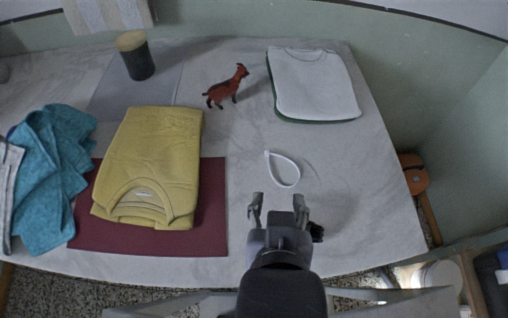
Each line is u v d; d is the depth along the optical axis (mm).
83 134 358
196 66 547
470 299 552
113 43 578
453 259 1001
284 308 105
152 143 391
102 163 348
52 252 255
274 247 161
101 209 309
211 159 404
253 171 403
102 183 328
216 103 451
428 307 279
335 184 406
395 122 1127
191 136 405
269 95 515
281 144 444
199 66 548
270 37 655
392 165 442
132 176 346
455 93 979
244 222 348
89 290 799
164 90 488
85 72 498
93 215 307
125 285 862
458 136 1055
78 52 543
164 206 332
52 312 676
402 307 280
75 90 459
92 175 347
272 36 660
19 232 236
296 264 142
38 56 520
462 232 973
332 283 1012
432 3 595
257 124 465
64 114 372
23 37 483
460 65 825
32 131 286
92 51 550
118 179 340
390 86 900
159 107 439
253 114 479
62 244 268
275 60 532
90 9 438
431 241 1171
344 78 523
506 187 754
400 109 1039
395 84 893
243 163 410
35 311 648
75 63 515
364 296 554
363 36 693
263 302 107
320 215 369
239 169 402
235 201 367
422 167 1174
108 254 279
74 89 460
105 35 565
